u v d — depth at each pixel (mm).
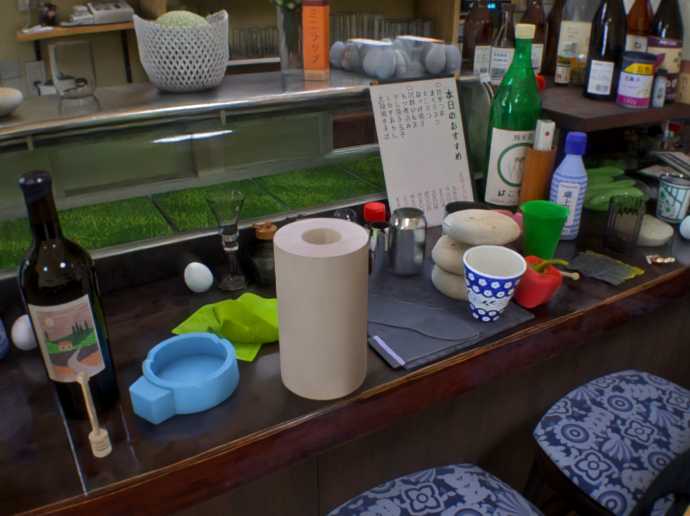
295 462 708
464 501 921
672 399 1133
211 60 1034
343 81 1192
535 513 904
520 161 1182
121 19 1855
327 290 647
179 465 620
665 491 579
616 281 985
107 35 2084
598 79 1257
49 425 669
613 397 1146
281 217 1075
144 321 878
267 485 1009
